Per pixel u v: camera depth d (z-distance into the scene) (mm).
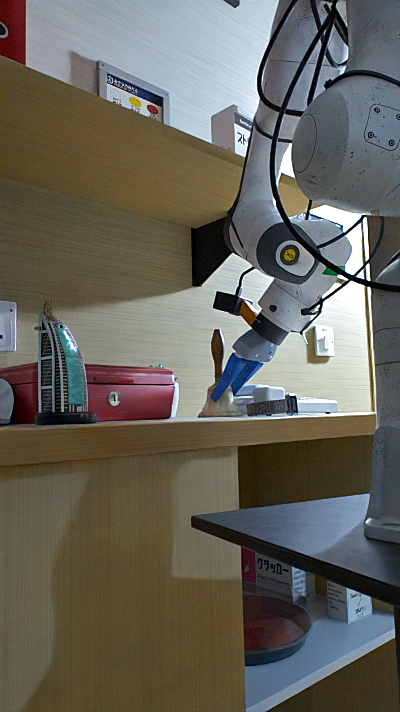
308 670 836
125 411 819
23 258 1003
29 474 523
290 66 734
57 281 1045
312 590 1146
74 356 639
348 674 1118
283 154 894
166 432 612
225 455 696
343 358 1657
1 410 682
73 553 545
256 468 1332
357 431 864
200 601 646
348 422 850
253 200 926
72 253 1072
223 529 493
